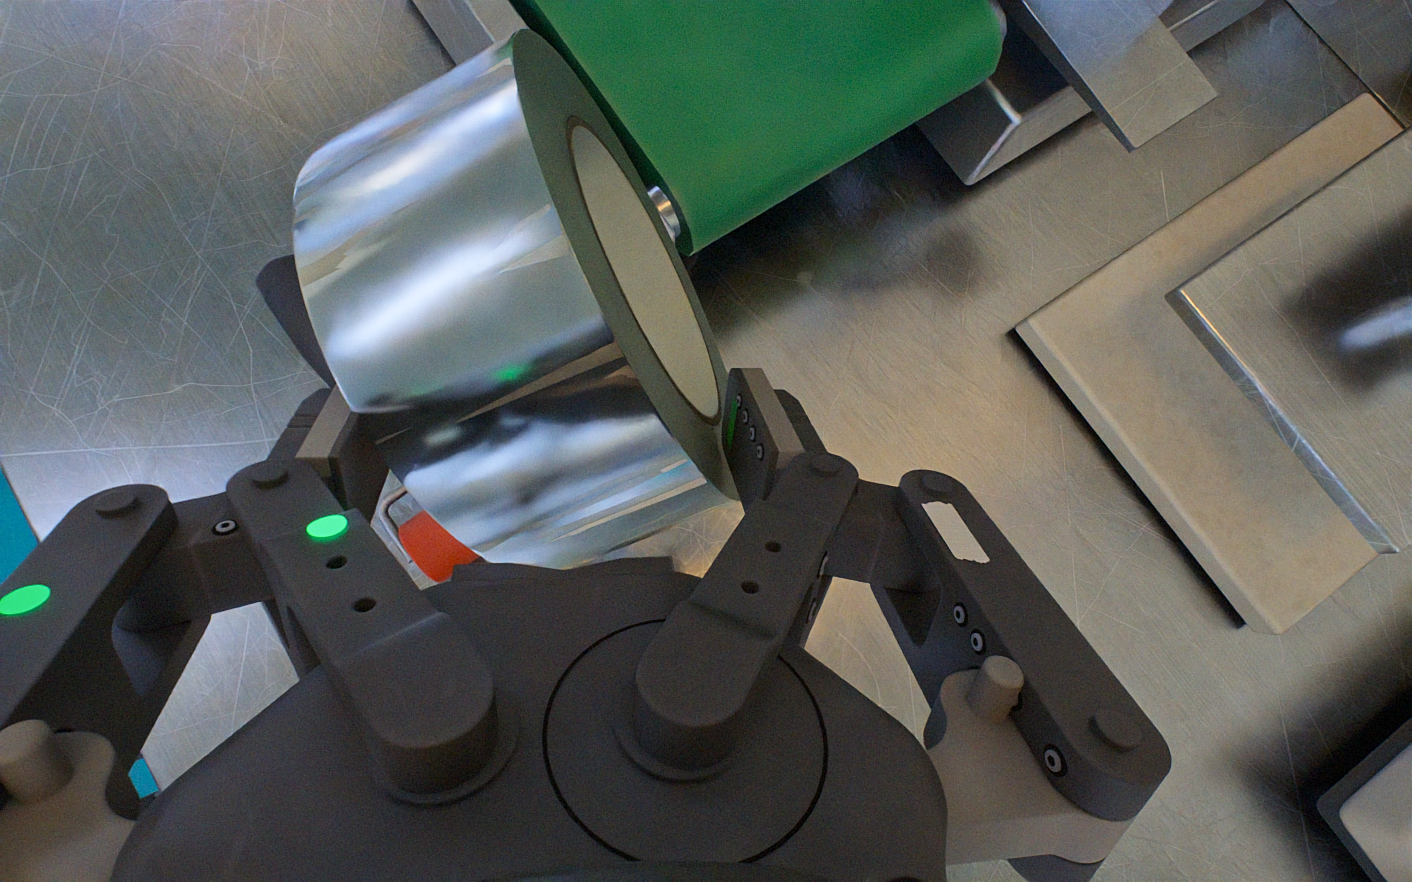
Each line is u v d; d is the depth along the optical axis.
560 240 0.118
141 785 1.015
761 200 0.271
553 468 0.134
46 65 0.369
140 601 0.103
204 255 0.351
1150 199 0.381
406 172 0.128
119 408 0.333
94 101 0.366
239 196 0.358
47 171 0.356
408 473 0.134
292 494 0.107
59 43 0.372
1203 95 0.286
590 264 0.125
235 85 0.371
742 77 0.265
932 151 0.381
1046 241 0.373
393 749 0.066
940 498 0.120
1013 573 0.105
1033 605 0.100
